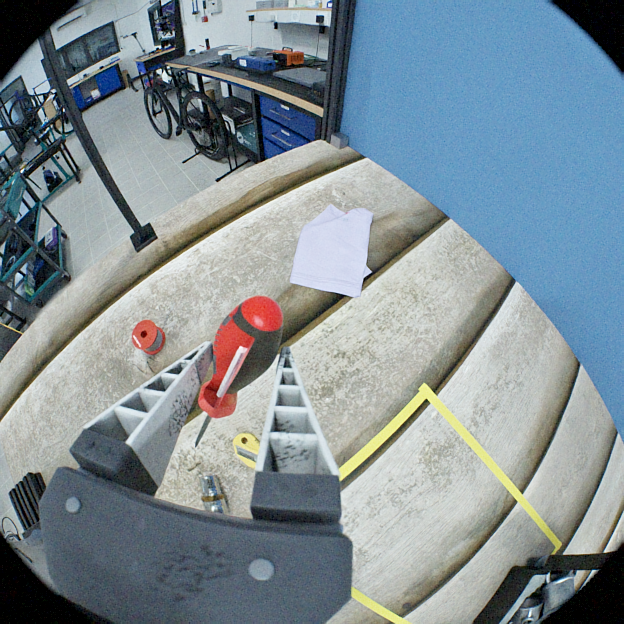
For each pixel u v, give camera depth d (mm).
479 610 190
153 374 388
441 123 431
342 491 330
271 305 120
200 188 1877
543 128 264
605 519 219
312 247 502
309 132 1082
